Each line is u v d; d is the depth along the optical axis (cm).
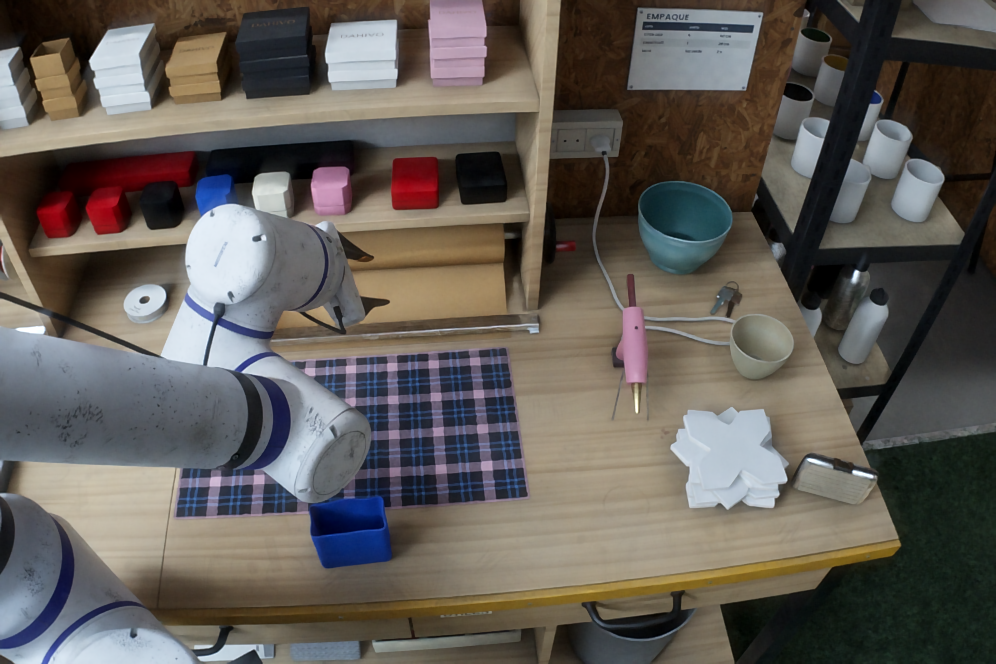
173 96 99.5
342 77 101.0
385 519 97.1
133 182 119.7
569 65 123.5
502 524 103.6
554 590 97.4
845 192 135.5
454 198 120.7
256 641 107.2
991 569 192.4
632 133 134.5
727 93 130.0
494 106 101.6
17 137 96.2
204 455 60.6
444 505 105.2
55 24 105.6
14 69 92.4
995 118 263.1
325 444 70.0
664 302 132.3
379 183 122.9
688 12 117.6
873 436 224.0
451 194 121.4
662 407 117.4
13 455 44.8
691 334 127.5
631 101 129.6
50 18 104.6
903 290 267.5
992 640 177.0
